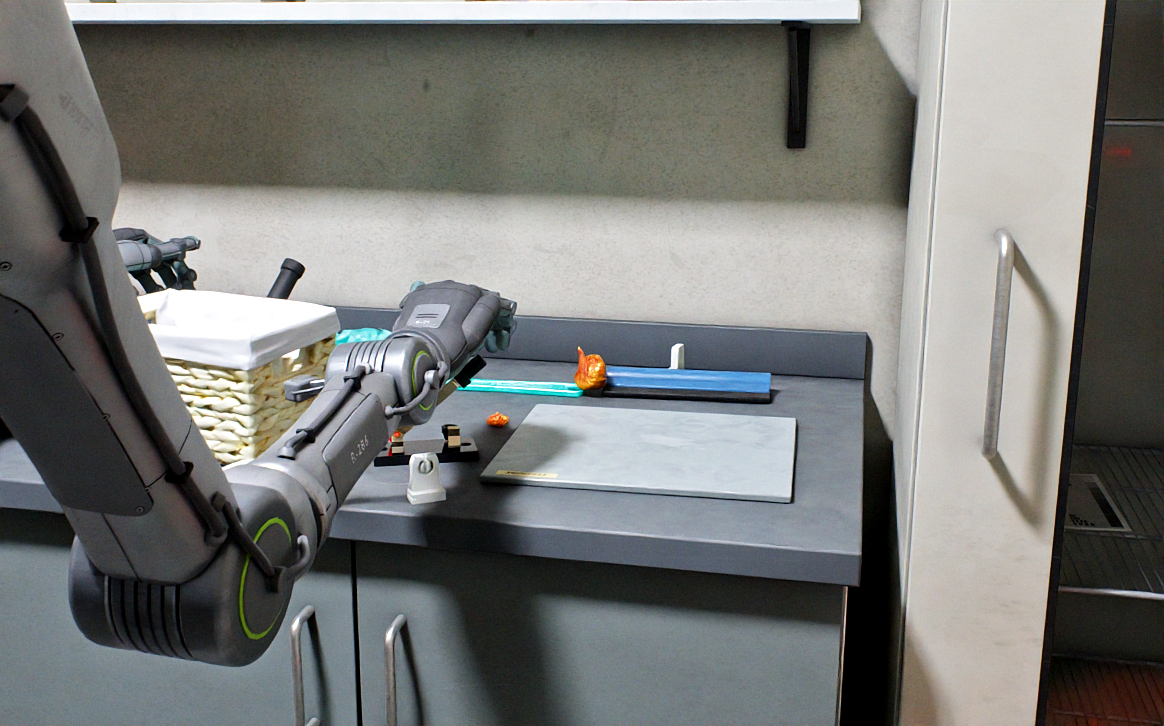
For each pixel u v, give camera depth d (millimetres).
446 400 1524
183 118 1767
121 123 1790
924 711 1173
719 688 1151
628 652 1163
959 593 1140
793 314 1640
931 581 1144
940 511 1127
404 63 1678
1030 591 1126
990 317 1079
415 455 1184
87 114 491
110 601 700
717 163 1617
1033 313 1071
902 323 1543
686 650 1149
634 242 1665
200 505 648
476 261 1719
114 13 1495
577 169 1659
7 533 1287
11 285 491
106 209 513
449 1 1454
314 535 831
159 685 1288
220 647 695
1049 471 1098
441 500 1189
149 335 596
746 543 1091
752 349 1646
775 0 1328
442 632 1201
